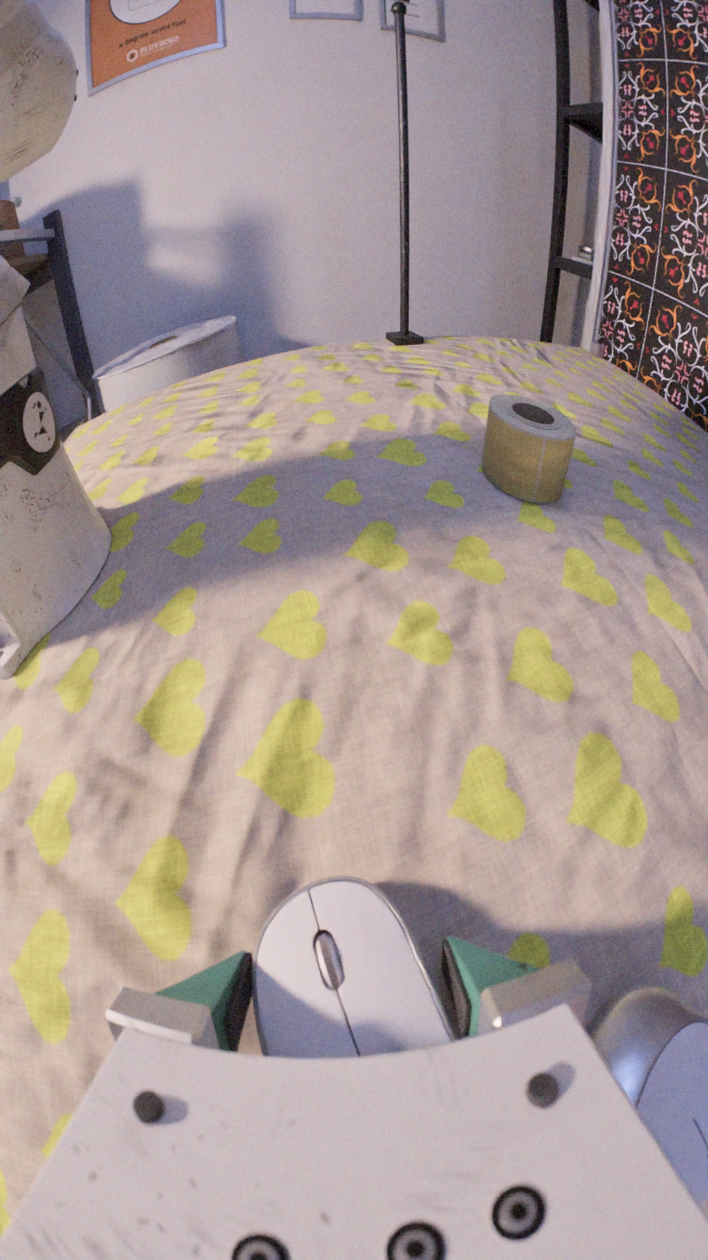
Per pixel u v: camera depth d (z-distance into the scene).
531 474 0.263
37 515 0.197
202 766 0.163
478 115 0.716
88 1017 0.094
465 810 0.146
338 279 1.028
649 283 0.487
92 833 0.142
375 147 0.774
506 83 0.624
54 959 0.105
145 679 0.195
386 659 0.195
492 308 1.192
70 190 0.556
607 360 0.690
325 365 0.536
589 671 0.181
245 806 0.152
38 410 0.180
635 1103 0.052
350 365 0.527
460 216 0.956
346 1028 0.082
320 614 0.216
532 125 0.728
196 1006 0.068
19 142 0.079
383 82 0.630
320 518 0.274
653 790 0.137
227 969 0.092
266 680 0.191
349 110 0.682
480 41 0.519
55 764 0.162
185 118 0.573
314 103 0.649
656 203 0.372
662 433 0.417
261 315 1.034
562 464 0.257
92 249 0.705
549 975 0.067
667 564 0.232
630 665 0.180
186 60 0.447
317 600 0.223
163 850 0.140
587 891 0.119
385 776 0.158
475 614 0.210
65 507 0.222
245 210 0.816
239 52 0.482
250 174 0.750
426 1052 0.052
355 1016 0.085
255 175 0.756
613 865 0.122
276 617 0.217
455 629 0.204
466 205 0.932
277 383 0.494
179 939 0.119
